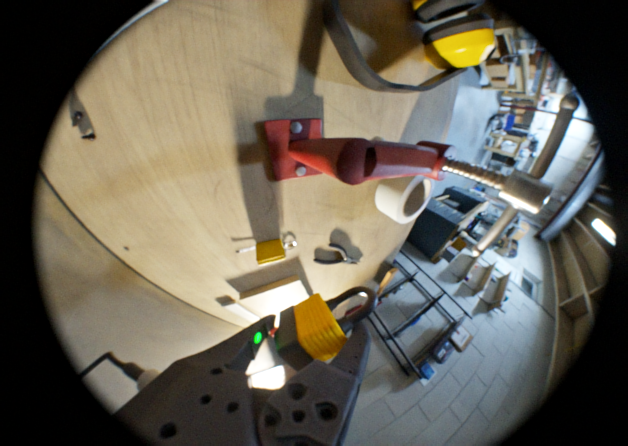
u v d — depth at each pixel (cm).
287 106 10.0
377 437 31.3
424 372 53.4
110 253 8.0
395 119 14.7
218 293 21.4
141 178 7.4
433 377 56.8
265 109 9.5
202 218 12.9
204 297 20.5
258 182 13.6
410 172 6.6
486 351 57.0
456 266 140.6
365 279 49.8
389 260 48.1
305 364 5.6
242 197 13.8
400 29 6.4
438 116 16.5
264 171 13.1
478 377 44.0
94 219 5.7
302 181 15.7
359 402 53.0
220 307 24.5
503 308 80.4
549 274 82.8
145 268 11.9
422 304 110.2
